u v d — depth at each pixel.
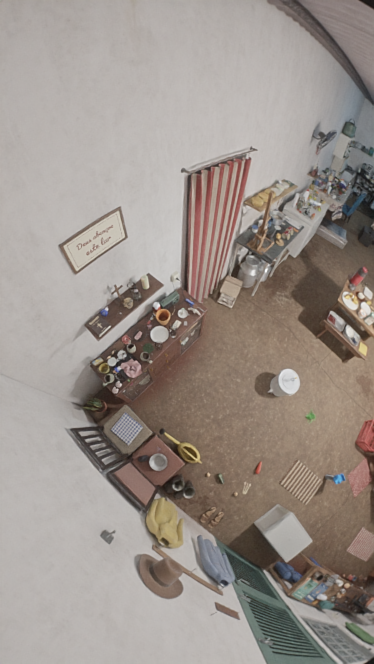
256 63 0.761
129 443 2.134
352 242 4.088
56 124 0.588
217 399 2.760
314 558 1.629
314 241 4.013
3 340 1.157
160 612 0.443
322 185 3.763
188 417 2.677
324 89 1.359
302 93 1.274
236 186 1.800
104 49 0.381
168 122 0.935
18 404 1.234
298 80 1.067
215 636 0.346
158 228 1.610
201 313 2.377
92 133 0.735
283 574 1.413
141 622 0.341
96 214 1.124
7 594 0.181
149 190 1.269
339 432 2.438
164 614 0.437
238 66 0.751
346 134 2.855
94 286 1.532
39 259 1.039
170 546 1.076
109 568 0.591
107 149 0.858
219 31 0.444
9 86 0.310
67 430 1.659
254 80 0.916
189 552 1.225
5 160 0.554
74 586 0.379
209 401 2.754
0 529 0.388
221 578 0.899
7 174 0.606
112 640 0.200
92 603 0.341
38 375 1.650
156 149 1.049
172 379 2.891
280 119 1.486
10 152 0.544
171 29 0.381
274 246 2.748
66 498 0.871
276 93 1.134
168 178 1.297
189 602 0.594
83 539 0.674
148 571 0.709
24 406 1.295
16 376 1.437
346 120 2.655
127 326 2.291
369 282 3.561
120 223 1.295
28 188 0.728
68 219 1.012
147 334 2.290
